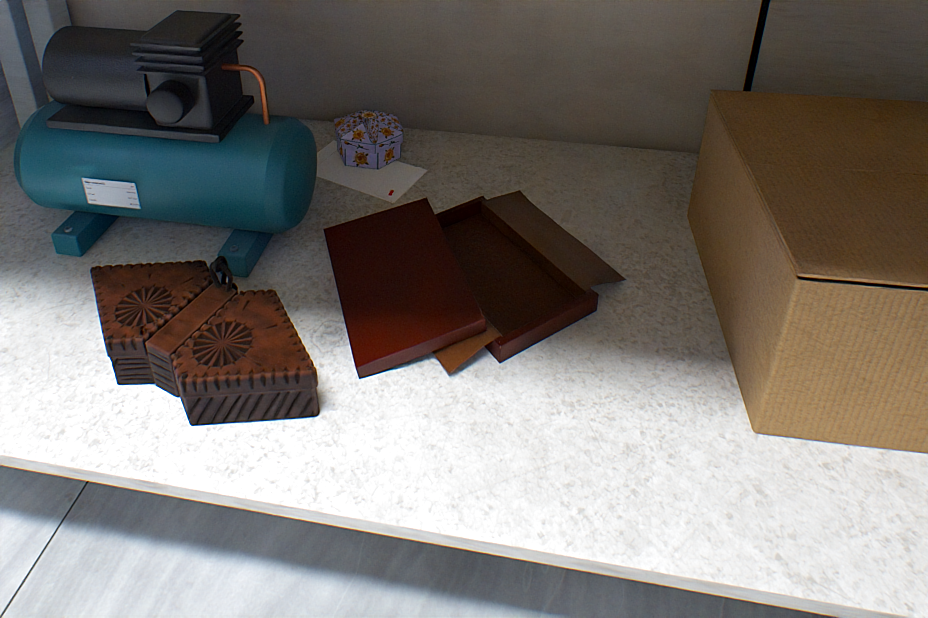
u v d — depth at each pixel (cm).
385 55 122.8
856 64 109.0
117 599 71.8
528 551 61.0
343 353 80.1
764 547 60.8
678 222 101.3
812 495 64.9
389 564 74.7
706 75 114.0
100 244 97.5
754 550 60.6
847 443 69.4
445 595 72.0
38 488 82.5
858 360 64.8
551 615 70.3
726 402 74.0
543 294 87.2
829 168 76.7
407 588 72.6
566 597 71.8
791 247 64.8
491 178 111.6
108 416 72.8
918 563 59.6
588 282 86.6
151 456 68.7
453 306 81.0
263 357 71.3
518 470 67.3
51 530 78.1
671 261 93.8
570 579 73.3
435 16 117.9
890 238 65.9
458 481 66.3
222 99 89.0
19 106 133.2
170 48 82.1
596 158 116.7
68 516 79.5
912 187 73.2
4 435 70.9
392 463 68.0
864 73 109.4
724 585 58.3
